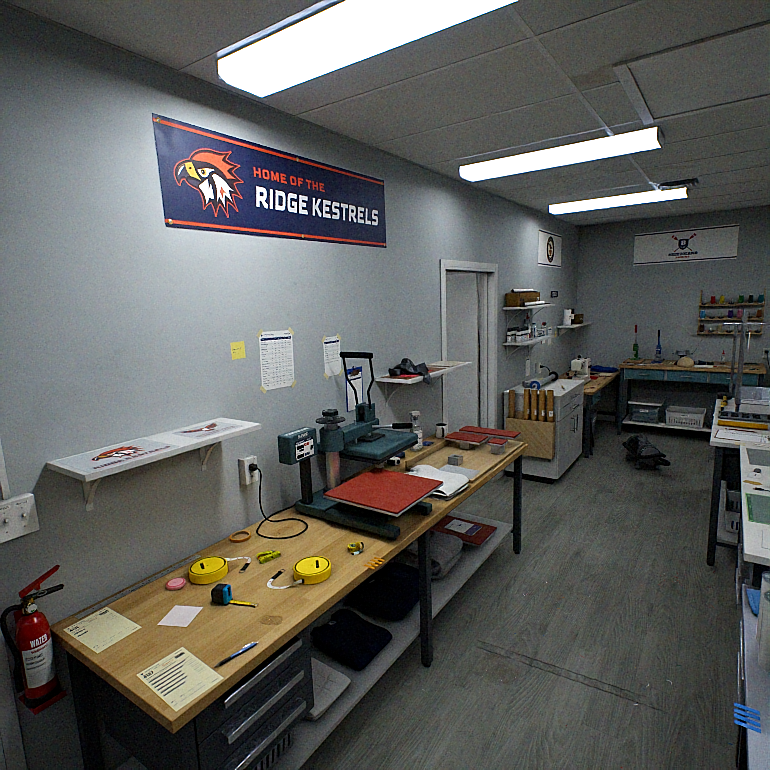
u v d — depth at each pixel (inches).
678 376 231.05
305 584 72.07
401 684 94.12
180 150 76.18
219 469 86.25
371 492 89.00
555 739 81.61
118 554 72.68
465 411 191.93
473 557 123.24
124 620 65.48
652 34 69.17
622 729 83.09
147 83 71.49
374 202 117.38
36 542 63.84
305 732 75.30
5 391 59.97
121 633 62.91
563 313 257.07
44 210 62.02
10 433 60.68
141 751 61.87
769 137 120.19
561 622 110.08
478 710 87.70
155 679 54.97
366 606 102.72
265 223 90.75
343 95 85.34
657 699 88.87
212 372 83.69
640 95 89.09
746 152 132.48
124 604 69.00
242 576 74.81
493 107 93.36
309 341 102.54
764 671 53.16
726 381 220.99
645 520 157.00
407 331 133.58
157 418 76.15
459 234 154.67
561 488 184.69
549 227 227.94
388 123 99.70
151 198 73.05
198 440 71.39
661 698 89.07
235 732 56.10
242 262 87.23
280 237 93.96
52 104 62.01
